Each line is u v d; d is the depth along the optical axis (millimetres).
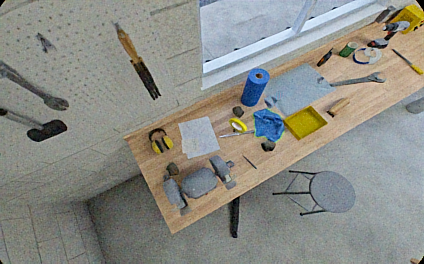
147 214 1789
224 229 1733
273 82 1326
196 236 1711
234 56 1109
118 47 577
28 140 732
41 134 663
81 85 631
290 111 1229
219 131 1174
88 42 520
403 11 1427
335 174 1332
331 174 1332
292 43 1195
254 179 1052
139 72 603
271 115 1177
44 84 564
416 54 1426
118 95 761
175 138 1157
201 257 1644
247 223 1752
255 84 997
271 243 1685
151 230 1733
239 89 1300
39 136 663
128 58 630
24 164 850
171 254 1654
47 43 473
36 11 410
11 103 566
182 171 1073
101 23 495
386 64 1387
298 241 1690
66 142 859
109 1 461
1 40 421
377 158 2001
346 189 1290
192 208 992
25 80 527
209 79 1080
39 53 485
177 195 816
